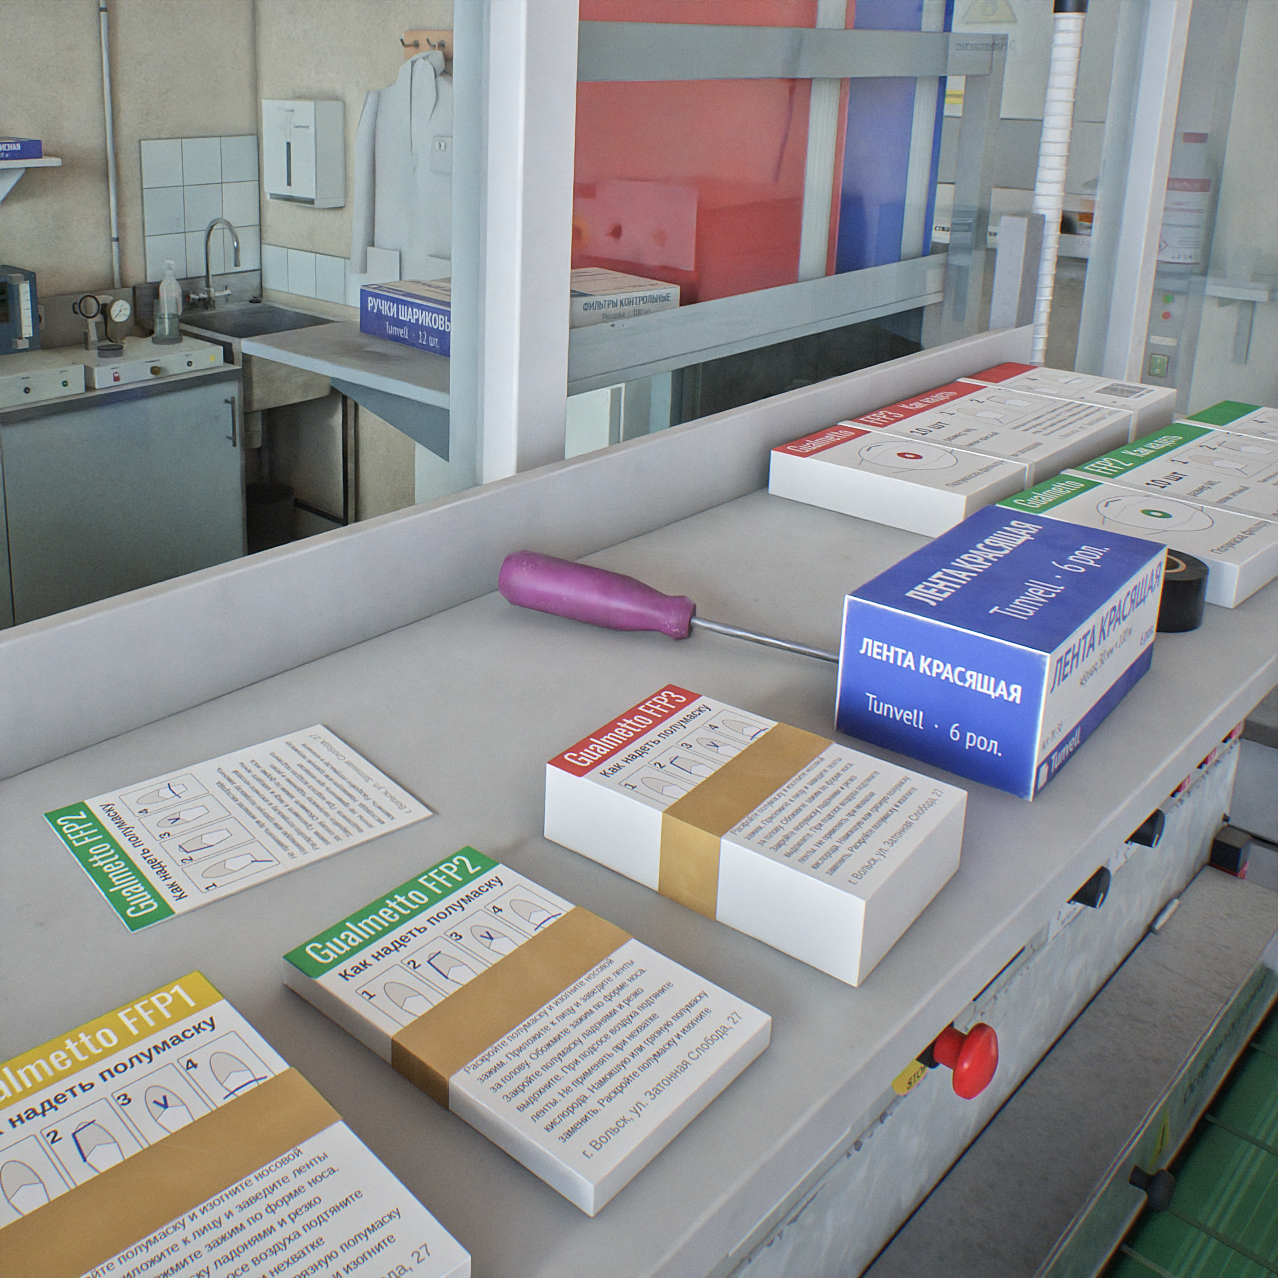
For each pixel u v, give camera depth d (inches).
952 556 25.16
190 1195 12.98
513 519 30.13
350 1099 15.44
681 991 16.63
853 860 17.86
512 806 21.46
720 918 18.60
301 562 25.94
